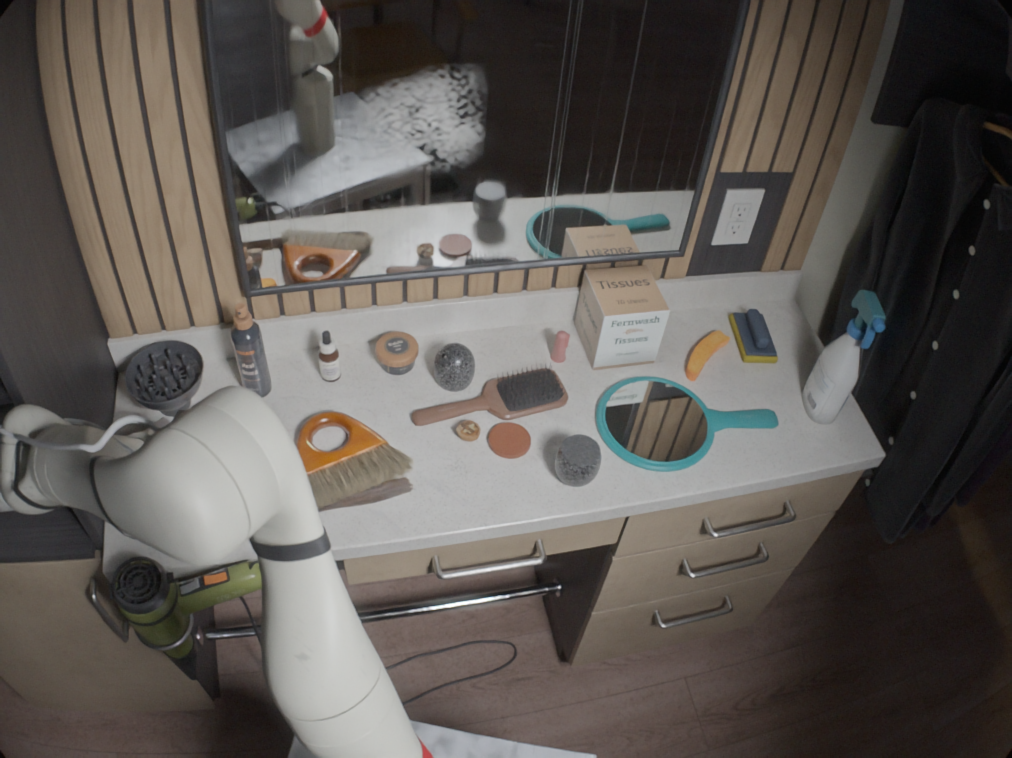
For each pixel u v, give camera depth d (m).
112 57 0.851
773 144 1.212
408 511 1.129
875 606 1.950
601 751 1.670
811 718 1.735
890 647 1.867
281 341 1.288
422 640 1.822
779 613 1.930
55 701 1.435
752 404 1.316
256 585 1.011
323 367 1.247
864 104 1.209
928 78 1.161
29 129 0.825
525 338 1.372
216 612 1.810
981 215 1.103
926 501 1.321
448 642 1.825
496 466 1.193
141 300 1.162
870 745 1.678
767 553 1.418
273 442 0.496
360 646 0.563
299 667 0.540
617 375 1.333
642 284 1.300
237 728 1.623
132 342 1.207
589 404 1.287
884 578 2.010
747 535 1.394
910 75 1.152
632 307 1.261
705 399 1.314
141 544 1.046
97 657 1.284
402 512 1.127
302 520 0.529
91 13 0.789
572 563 1.589
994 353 1.084
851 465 1.257
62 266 0.986
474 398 1.259
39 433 0.613
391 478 1.163
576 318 1.388
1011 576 2.015
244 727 1.627
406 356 1.268
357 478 1.129
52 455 0.570
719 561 1.451
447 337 1.359
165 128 0.957
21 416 0.642
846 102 1.168
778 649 1.861
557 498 1.164
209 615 1.744
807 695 1.777
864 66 1.116
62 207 0.988
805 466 1.237
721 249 1.379
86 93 0.876
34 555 1.005
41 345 0.883
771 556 1.502
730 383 1.343
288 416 1.221
